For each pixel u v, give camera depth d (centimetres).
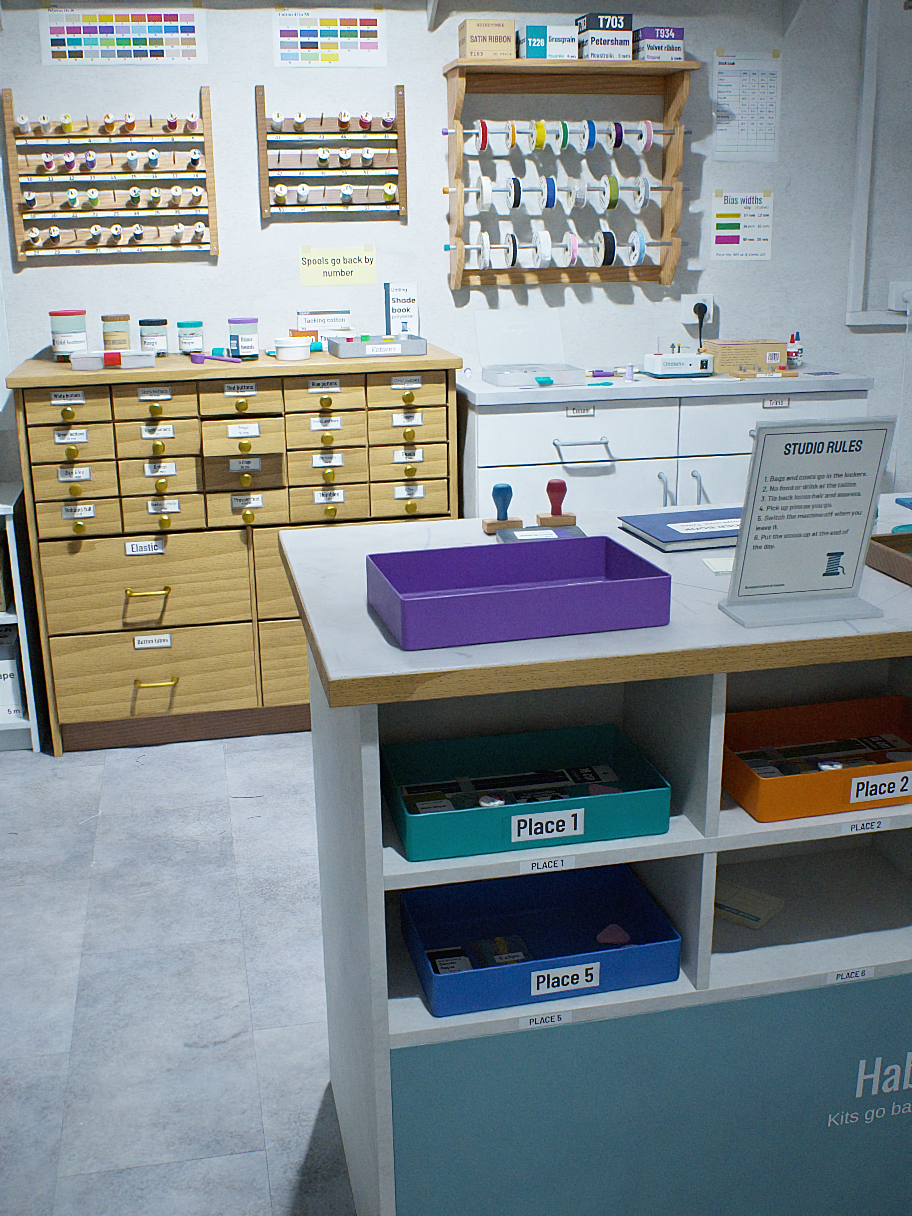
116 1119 194.2
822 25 354.3
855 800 141.5
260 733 342.0
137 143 328.1
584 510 332.6
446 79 338.8
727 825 139.7
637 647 127.6
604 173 354.4
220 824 291.3
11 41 315.1
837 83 360.0
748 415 334.1
